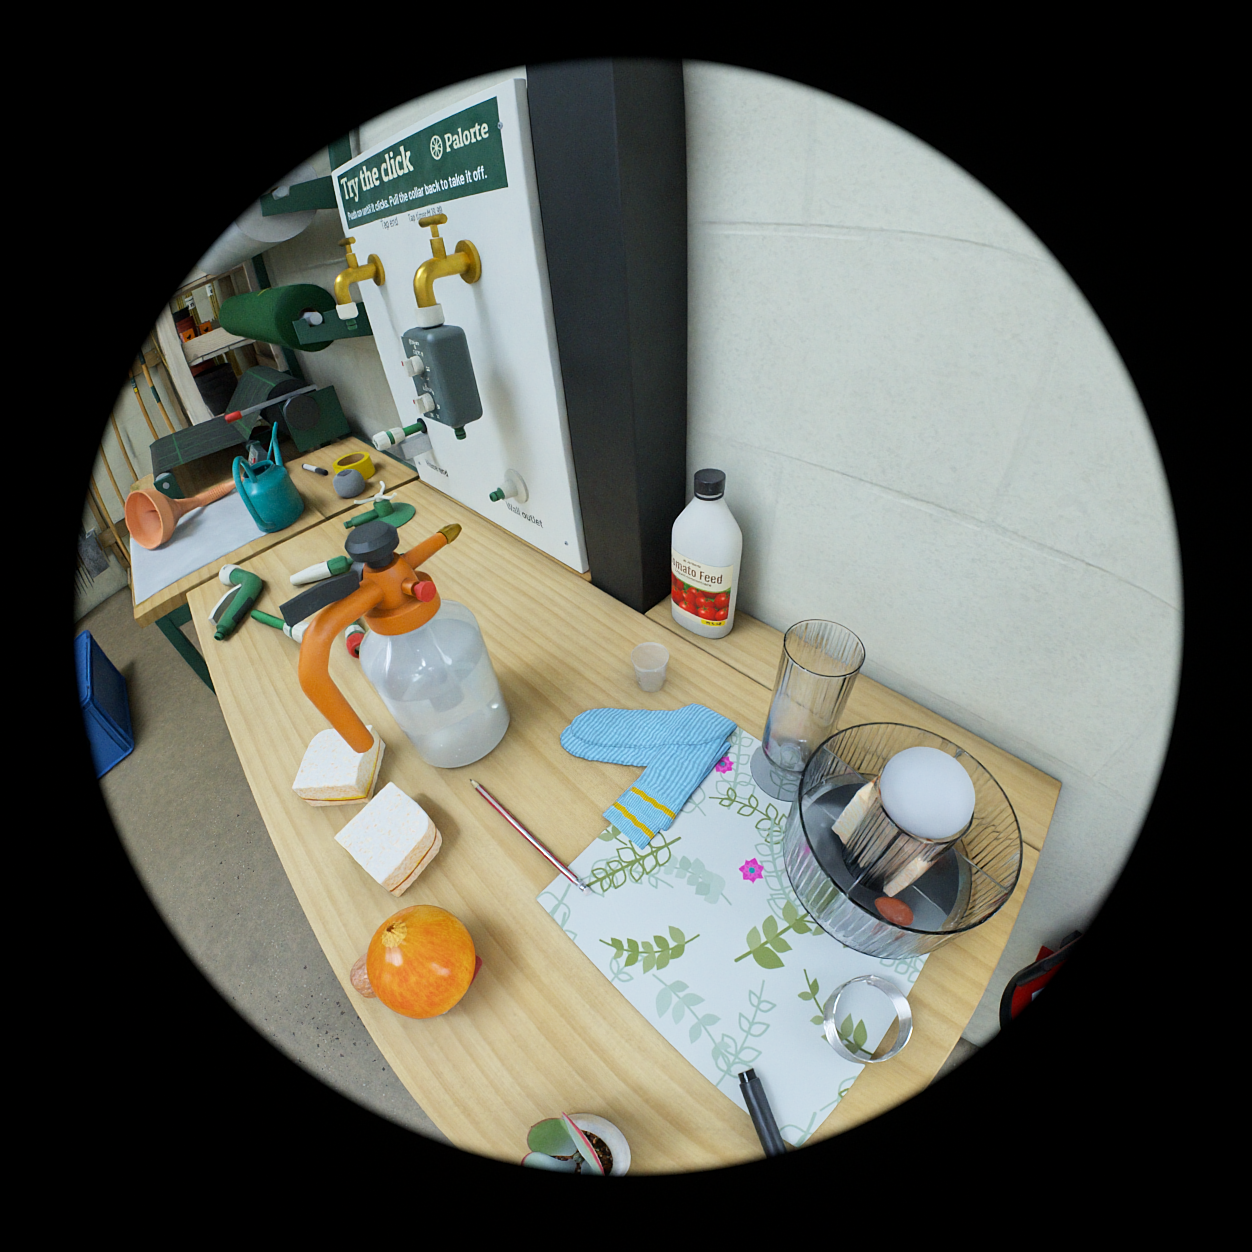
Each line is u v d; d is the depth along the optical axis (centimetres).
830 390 46.2
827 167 34.9
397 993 31.9
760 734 56.0
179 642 93.3
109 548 237.0
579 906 43.2
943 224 31.7
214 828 139.2
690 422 60.7
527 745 56.8
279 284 148.7
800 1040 33.9
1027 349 32.5
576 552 78.2
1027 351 32.6
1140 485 30.7
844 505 51.8
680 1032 35.2
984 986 34.7
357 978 36.1
